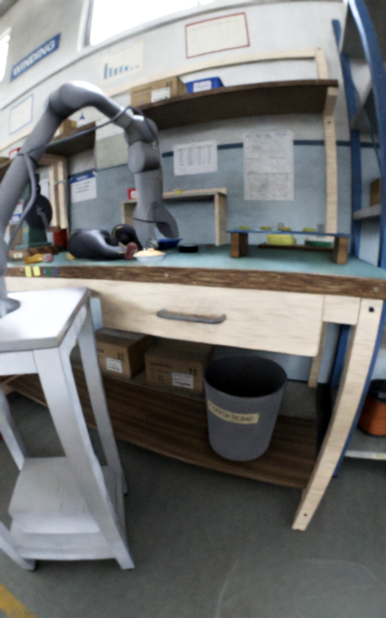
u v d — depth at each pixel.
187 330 0.505
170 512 0.686
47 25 1.114
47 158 1.212
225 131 1.000
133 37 0.979
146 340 1.331
